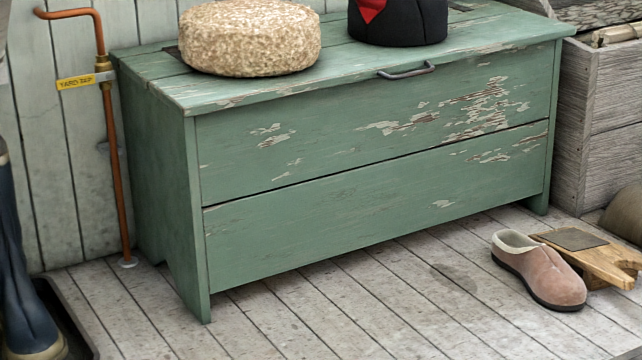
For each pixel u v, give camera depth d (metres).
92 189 1.965
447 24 1.897
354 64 1.748
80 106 1.886
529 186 2.101
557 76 2.022
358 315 1.796
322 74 1.698
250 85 1.650
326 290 1.883
